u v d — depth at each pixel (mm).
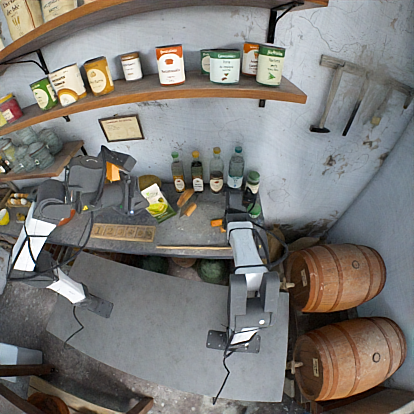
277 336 566
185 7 402
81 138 818
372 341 511
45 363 935
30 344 1010
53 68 513
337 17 359
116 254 1135
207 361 523
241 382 469
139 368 498
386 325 572
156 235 855
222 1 332
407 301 575
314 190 1077
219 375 490
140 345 554
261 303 312
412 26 268
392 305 671
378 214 886
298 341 762
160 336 580
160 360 523
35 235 281
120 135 804
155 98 436
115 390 908
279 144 833
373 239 920
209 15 425
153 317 625
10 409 254
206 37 487
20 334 1044
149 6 326
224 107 707
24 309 1213
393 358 431
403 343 467
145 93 424
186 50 525
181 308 650
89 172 288
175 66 393
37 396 574
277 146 843
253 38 479
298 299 903
